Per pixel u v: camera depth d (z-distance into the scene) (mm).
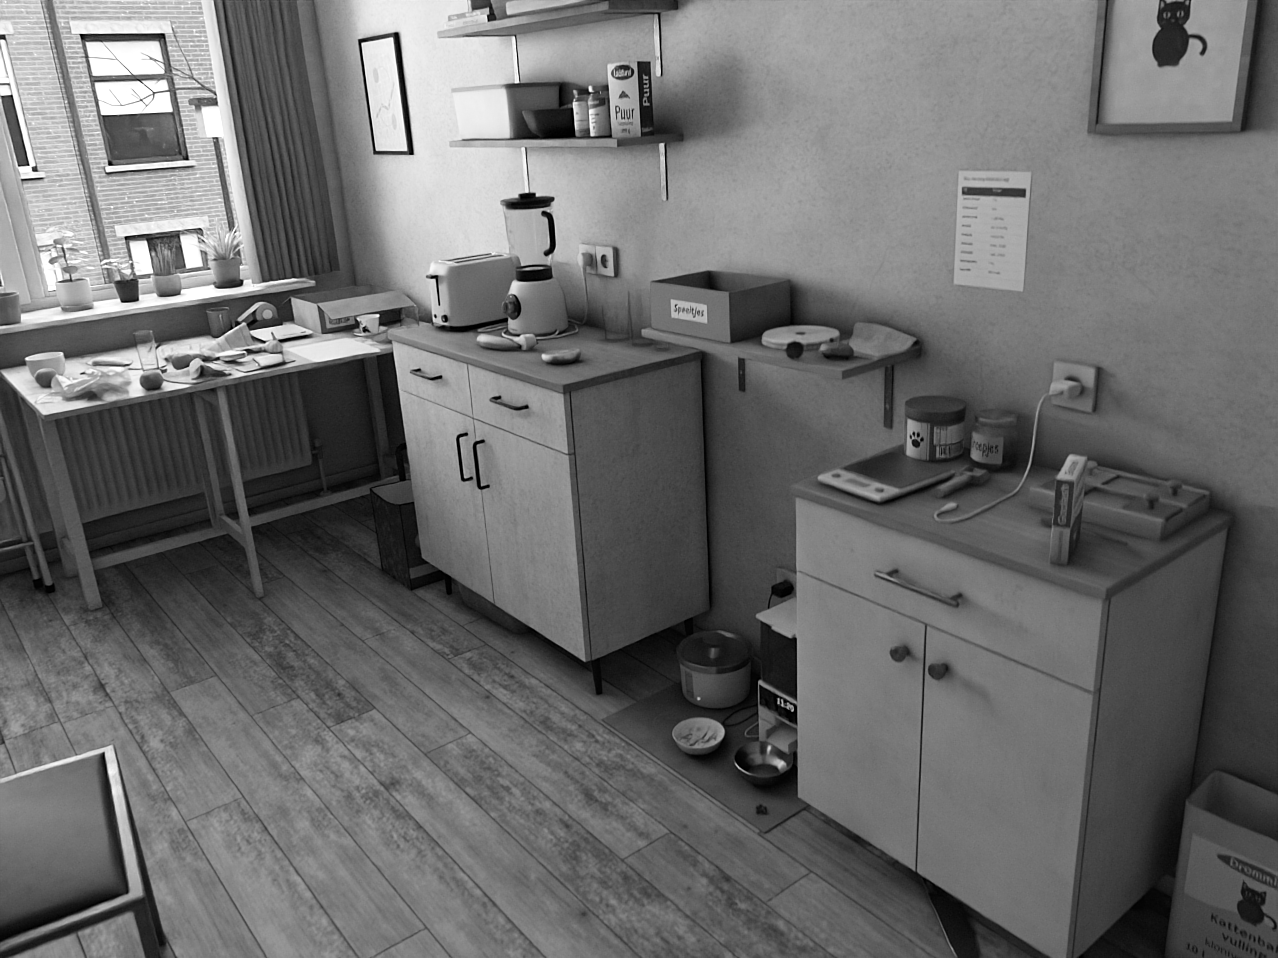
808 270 2295
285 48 3823
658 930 1950
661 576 2730
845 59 2078
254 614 3292
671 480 2673
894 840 1953
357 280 4241
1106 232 1748
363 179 3960
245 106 3754
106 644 3156
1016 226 1874
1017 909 1755
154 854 2233
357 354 3378
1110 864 1719
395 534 3366
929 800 1854
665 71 2497
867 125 2075
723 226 2473
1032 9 1753
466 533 3000
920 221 2033
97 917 1460
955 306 2019
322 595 3396
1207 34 1543
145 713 2772
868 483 1861
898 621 1805
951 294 2019
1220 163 1583
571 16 2423
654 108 2561
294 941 1975
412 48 3420
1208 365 1672
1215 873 1702
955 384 2064
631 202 2723
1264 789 1731
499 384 2627
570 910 2011
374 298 3766
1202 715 1829
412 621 3187
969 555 1648
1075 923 1691
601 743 2527
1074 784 1600
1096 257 1773
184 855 2224
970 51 1861
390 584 3446
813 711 2045
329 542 3815
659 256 2688
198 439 3488
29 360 3197
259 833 2279
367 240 4069
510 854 2170
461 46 3183
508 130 2771
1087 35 1692
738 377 2560
